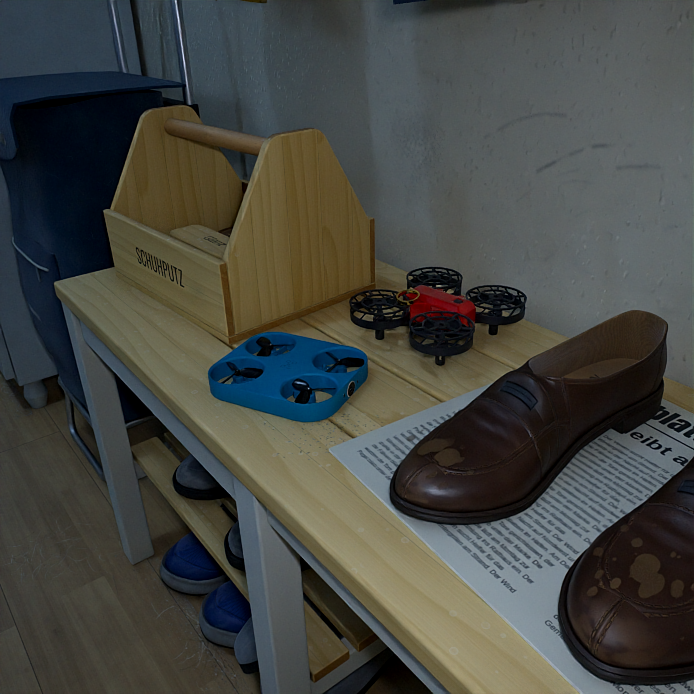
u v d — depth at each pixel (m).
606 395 0.471
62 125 0.890
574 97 0.587
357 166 0.861
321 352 0.604
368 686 0.810
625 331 0.537
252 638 0.776
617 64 0.547
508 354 0.623
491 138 0.674
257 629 0.590
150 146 0.795
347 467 0.479
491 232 0.712
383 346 0.645
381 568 0.396
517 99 0.635
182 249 0.665
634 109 0.547
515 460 0.429
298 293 0.695
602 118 0.572
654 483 0.452
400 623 0.365
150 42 1.240
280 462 0.489
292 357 0.594
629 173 0.568
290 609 0.568
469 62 0.667
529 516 0.428
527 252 0.682
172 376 0.606
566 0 0.565
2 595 0.962
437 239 0.783
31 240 1.027
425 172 0.764
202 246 0.777
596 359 0.543
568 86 0.588
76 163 0.918
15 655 0.873
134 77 1.039
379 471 0.472
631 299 0.603
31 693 0.824
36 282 1.027
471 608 0.368
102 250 0.973
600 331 0.529
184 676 0.838
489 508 0.419
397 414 0.540
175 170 0.827
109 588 0.968
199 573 0.933
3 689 0.830
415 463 0.429
